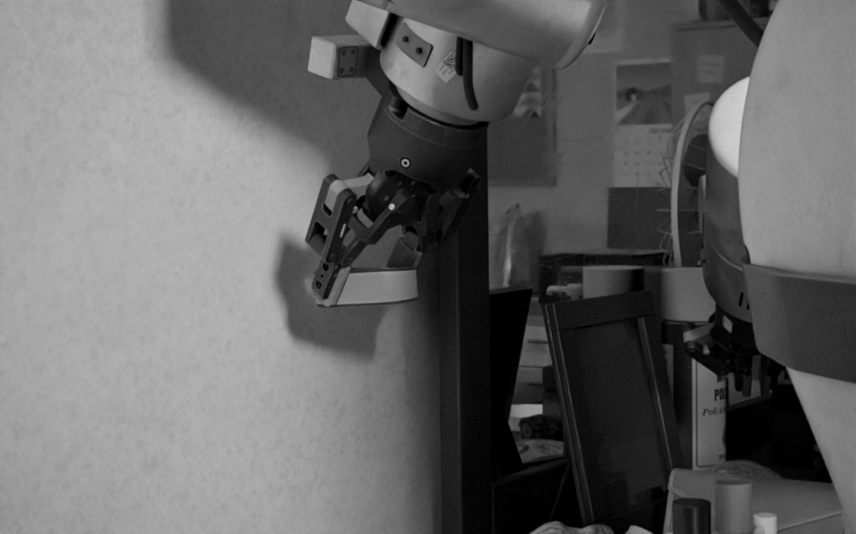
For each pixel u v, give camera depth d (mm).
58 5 1015
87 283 1041
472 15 868
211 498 1145
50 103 1011
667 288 1567
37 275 1006
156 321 1095
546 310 1329
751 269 357
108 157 1054
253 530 1184
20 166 993
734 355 1313
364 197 1069
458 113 1000
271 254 1193
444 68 984
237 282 1162
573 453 1321
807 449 1668
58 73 1016
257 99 1175
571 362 1329
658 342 1445
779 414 1686
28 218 999
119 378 1067
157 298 1095
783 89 343
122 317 1068
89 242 1042
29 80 997
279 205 1199
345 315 1269
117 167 1061
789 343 340
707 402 1559
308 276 1229
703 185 1195
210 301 1139
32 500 1008
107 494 1061
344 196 1028
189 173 1118
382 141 1038
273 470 1201
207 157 1132
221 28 1141
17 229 992
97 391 1051
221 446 1153
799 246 340
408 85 999
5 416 988
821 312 325
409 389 1344
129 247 1072
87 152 1038
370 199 1052
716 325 1253
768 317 351
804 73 336
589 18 864
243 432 1172
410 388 1346
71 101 1026
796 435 1675
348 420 1276
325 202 1042
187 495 1125
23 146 994
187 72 1113
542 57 891
